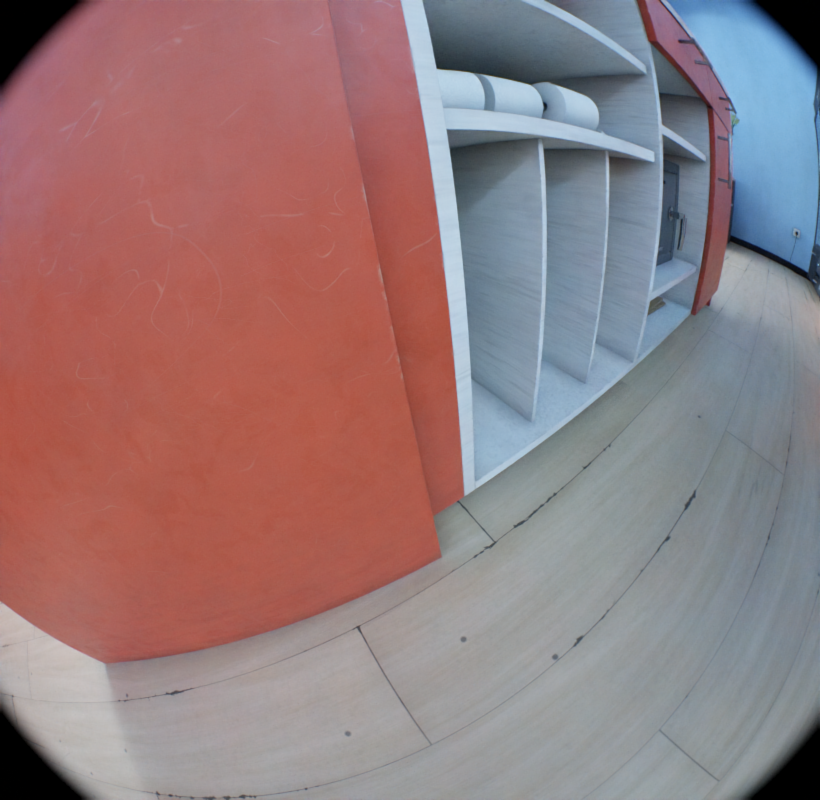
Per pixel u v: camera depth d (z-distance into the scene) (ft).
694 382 1.958
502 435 1.531
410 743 0.727
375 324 0.638
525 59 0.890
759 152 3.565
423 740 0.734
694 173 1.559
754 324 2.479
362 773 0.614
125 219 0.308
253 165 0.376
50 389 0.336
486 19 0.534
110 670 0.751
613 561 1.182
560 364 1.843
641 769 0.368
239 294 0.481
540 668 0.903
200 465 0.603
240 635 1.071
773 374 1.779
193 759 0.504
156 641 0.851
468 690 0.889
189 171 0.328
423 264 0.716
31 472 0.347
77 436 0.409
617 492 1.458
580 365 1.696
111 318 0.371
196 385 0.519
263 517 0.767
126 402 0.452
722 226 1.962
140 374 0.448
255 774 0.537
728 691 0.442
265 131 0.351
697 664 0.642
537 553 1.316
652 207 1.199
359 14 0.306
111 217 0.290
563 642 0.965
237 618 0.982
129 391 0.448
